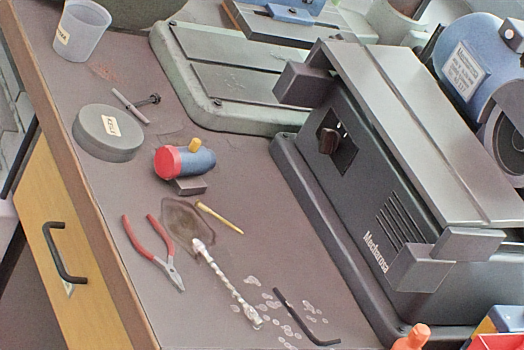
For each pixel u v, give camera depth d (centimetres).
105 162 163.5
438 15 244.1
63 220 167.3
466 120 178.4
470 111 174.5
